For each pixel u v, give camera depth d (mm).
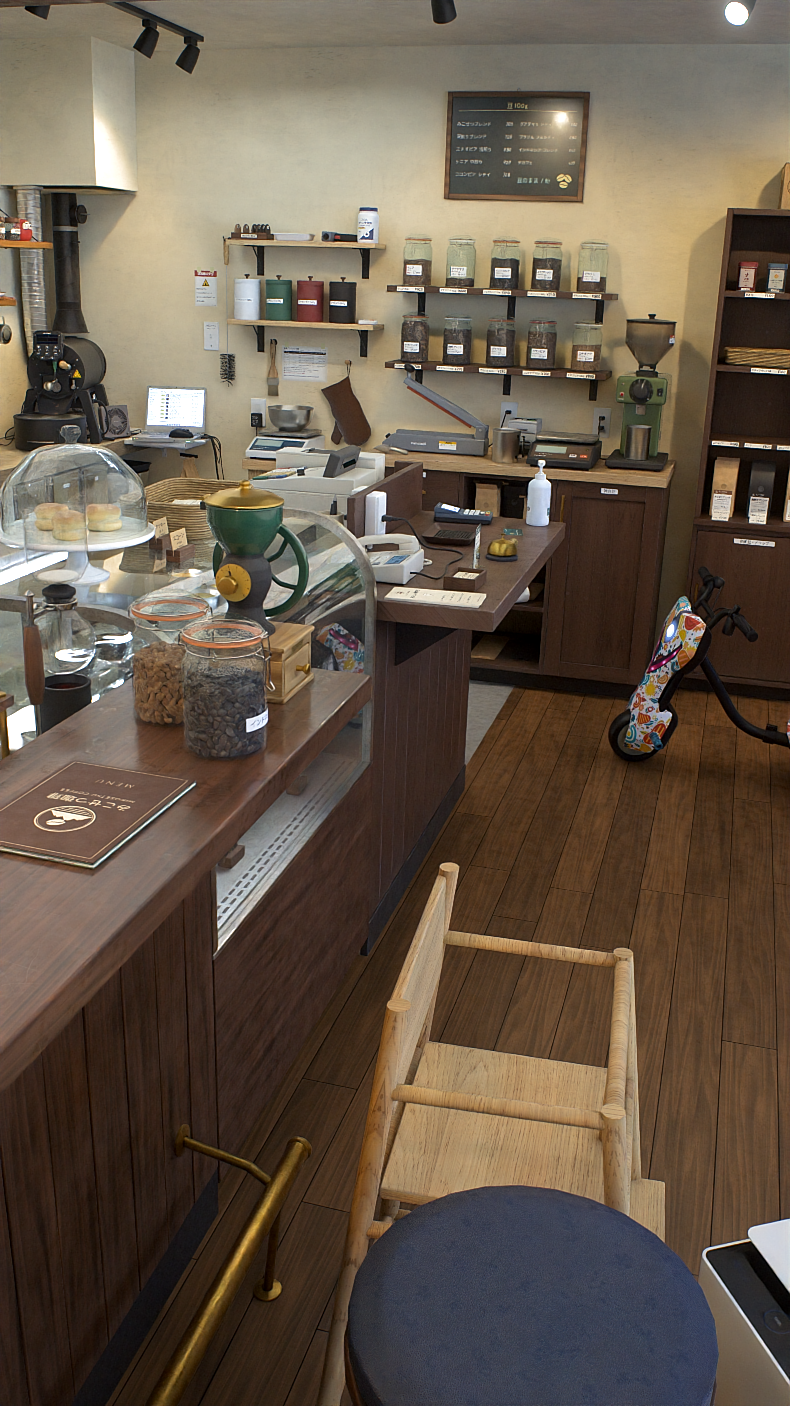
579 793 3941
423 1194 1470
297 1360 1840
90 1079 1579
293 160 4964
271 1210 1824
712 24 4085
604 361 4888
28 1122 1432
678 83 4490
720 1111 2439
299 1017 2458
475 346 5008
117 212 5236
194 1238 2028
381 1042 1374
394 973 2891
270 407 5221
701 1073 2556
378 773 2863
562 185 4707
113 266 5319
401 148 4835
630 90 4542
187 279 5248
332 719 1555
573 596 4719
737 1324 1404
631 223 4694
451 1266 1079
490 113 4691
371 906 2953
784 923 3174
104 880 1117
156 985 1752
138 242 5254
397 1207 1935
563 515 4621
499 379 5025
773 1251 1464
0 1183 1385
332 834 2529
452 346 4867
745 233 4586
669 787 4011
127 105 5001
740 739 4457
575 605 4728
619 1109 1355
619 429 4958
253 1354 1847
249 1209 2141
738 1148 2333
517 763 4168
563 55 4565
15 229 4758
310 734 1487
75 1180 1571
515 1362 982
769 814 3830
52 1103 1487
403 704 3019
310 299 4990
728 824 3750
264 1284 1958
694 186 4590
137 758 1396
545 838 3616
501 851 3525
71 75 4733
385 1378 973
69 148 4830
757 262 4607
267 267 5137
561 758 4224
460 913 3175
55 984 952
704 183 4577
